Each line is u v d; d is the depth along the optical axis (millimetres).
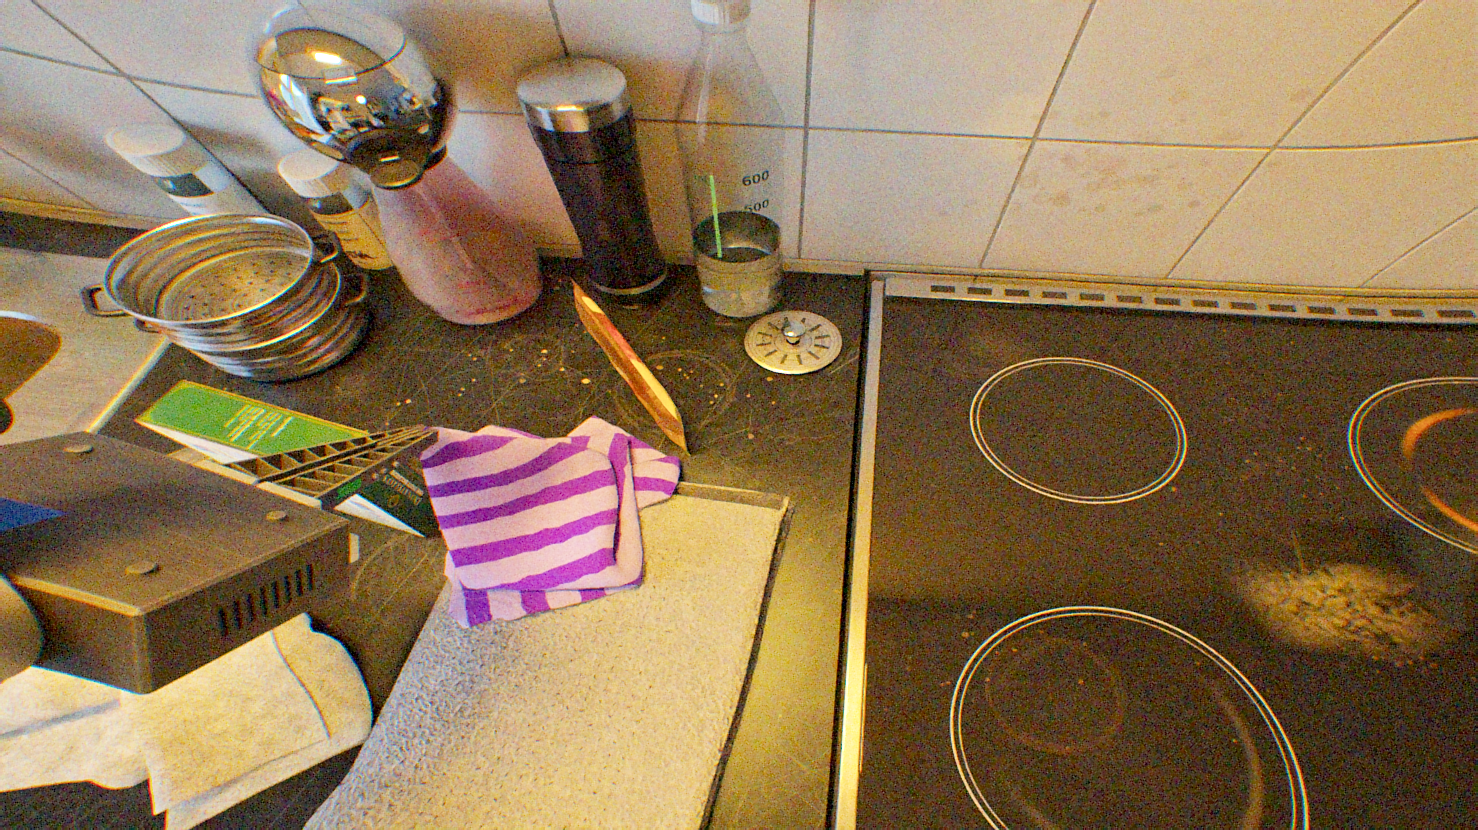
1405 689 448
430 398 588
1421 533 503
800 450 559
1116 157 521
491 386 595
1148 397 567
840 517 528
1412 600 478
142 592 216
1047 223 589
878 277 672
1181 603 477
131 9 500
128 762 425
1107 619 471
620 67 487
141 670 220
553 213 630
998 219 590
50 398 587
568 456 480
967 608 476
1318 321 604
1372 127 488
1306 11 425
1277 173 523
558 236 659
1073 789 417
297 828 423
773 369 596
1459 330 600
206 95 548
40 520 228
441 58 493
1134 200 558
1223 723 436
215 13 489
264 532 252
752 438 566
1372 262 601
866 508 515
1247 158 513
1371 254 593
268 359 561
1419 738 435
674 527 501
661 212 616
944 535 504
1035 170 539
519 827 402
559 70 459
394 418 578
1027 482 527
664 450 560
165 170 561
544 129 459
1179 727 435
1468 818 417
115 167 633
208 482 275
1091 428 552
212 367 607
